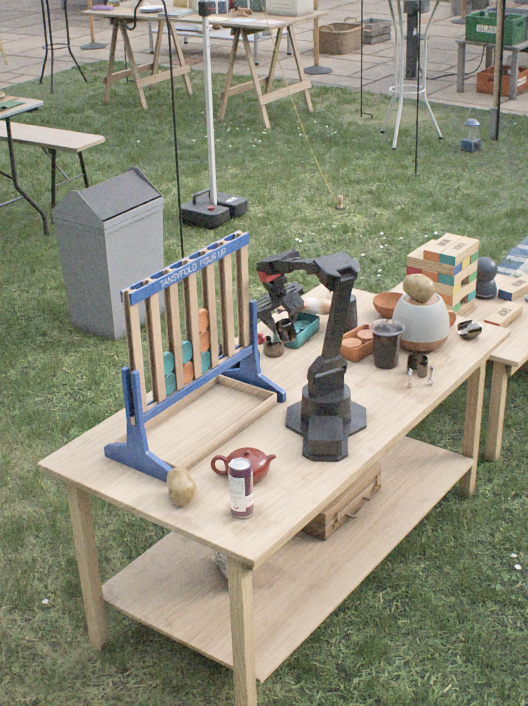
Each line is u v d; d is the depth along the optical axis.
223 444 2.574
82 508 2.558
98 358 4.305
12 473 3.567
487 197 5.902
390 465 3.248
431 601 2.913
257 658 2.519
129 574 2.822
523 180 6.160
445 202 5.828
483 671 2.658
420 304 2.909
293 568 2.822
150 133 7.340
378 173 6.344
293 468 2.470
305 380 2.846
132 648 2.782
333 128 7.282
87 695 2.634
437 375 2.843
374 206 5.817
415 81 8.526
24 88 8.851
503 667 2.666
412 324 2.906
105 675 2.698
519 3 12.117
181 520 2.303
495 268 3.640
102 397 4.016
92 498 3.422
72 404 3.973
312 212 5.762
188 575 2.811
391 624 2.819
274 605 2.691
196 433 2.613
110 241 4.220
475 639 2.766
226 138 7.145
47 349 4.395
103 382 4.101
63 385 4.111
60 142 5.601
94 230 4.200
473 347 2.982
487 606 2.882
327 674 2.677
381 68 8.997
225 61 9.464
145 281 2.338
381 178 6.246
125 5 7.979
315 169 6.452
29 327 4.566
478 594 2.929
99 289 4.348
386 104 7.849
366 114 7.599
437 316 2.903
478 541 3.145
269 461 2.416
